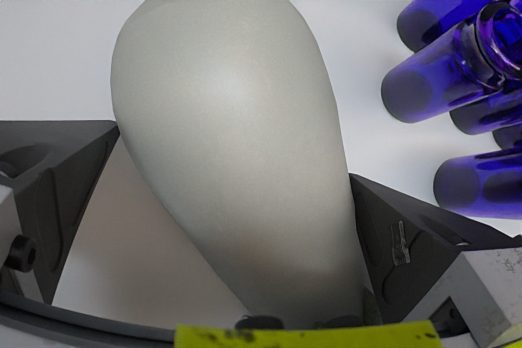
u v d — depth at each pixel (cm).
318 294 9.1
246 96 7.9
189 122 7.4
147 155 7.7
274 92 8.4
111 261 10.9
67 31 12.8
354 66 18.0
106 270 10.7
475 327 5.4
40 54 11.9
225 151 7.7
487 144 19.9
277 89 8.5
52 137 5.8
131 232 11.7
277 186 8.4
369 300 10.0
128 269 11.1
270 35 8.7
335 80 17.4
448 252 6.9
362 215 10.8
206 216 8.0
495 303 5.3
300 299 8.9
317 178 9.3
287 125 8.6
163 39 7.6
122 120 7.9
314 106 9.4
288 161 8.6
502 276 6.1
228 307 12.2
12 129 5.1
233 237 8.2
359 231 10.6
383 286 8.6
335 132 10.4
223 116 7.6
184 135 7.4
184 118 7.4
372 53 18.7
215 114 7.6
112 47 13.5
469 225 9.1
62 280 9.7
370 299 10.1
